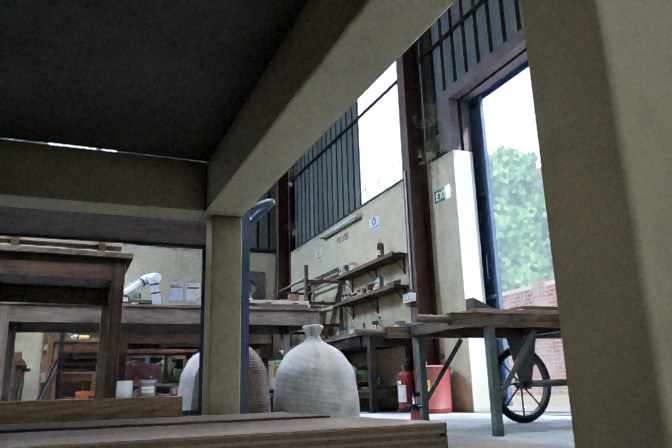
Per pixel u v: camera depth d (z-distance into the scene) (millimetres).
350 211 8462
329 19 765
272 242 10536
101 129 1245
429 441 440
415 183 6471
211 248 1411
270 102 980
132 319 3846
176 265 9699
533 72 437
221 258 1410
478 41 6027
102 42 940
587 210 381
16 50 955
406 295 6116
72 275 2248
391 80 7626
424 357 3500
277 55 964
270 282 10237
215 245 1412
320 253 9089
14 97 1102
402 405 5978
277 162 1116
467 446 452
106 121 1209
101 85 1069
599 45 382
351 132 8645
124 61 995
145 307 3894
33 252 2201
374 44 744
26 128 1230
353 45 745
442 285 6043
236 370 1360
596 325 367
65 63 996
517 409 5881
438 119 6543
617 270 356
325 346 2577
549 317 3103
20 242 2338
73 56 976
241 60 1003
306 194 10146
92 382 5301
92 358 8259
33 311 3640
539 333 3658
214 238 1416
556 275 401
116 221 1954
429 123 6707
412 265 6188
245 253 1786
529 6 446
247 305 1750
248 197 1310
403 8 675
